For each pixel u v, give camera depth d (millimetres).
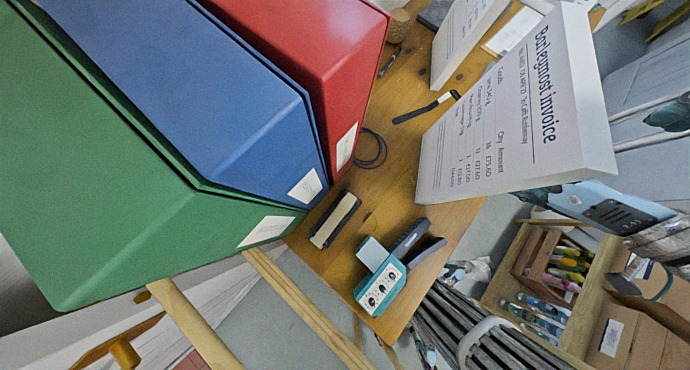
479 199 429
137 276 86
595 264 792
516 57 221
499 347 467
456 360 517
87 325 210
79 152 82
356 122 209
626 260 749
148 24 104
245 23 107
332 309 1135
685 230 168
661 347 616
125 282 82
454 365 557
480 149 246
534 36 203
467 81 522
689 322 594
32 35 99
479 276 1193
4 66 93
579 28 171
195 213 89
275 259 1126
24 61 94
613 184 1108
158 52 98
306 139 132
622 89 1434
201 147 85
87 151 82
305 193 245
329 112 131
